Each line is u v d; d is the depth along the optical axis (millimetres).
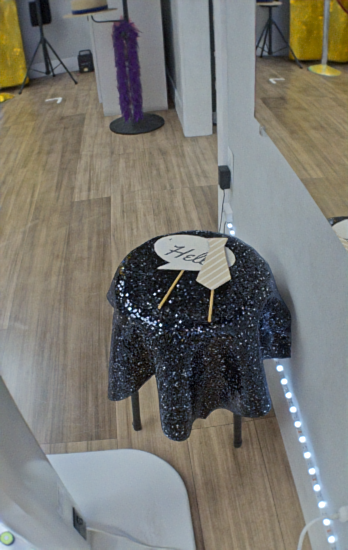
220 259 953
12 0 3030
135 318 860
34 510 612
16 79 3527
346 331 691
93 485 1000
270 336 1019
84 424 1183
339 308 711
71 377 1304
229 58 1201
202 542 926
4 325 1474
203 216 1880
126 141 2501
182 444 1128
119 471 1027
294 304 960
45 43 3406
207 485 1037
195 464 1082
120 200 2013
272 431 1138
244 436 1133
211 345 875
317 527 847
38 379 1302
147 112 2843
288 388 1072
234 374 923
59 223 1909
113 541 892
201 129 2477
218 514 978
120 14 2382
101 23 2406
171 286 919
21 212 2005
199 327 829
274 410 1185
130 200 2008
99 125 2727
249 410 954
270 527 941
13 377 1309
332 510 793
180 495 974
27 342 1413
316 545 854
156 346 854
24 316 1502
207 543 924
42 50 3735
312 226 789
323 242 747
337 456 763
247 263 949
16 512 599
